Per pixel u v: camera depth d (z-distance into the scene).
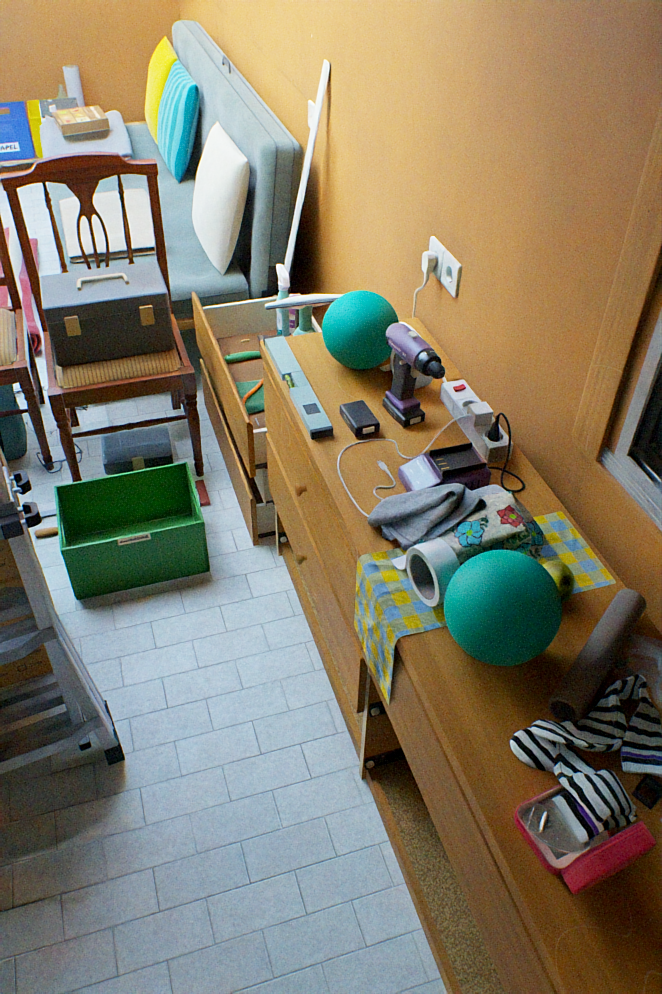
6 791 1.908
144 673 2.165
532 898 1.018
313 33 2.533
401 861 1.764
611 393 1.372
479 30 1.573
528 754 1.156
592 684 1.208
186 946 1.664
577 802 1.089
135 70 4.935
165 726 2.047
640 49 1.157
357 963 1.647
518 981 1.100
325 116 2.581
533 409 1.667
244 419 2.224
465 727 1.200
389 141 2.118
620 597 1.334
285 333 2.820
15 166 4.858
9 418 2.693
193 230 3.252
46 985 1.603
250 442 2.252
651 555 1.374
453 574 1.312
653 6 1.115
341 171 2.536
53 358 2.570
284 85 2.962
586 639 1.326
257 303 2.819
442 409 1.794
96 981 1.611
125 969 1.629
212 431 2.954
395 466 1.645
